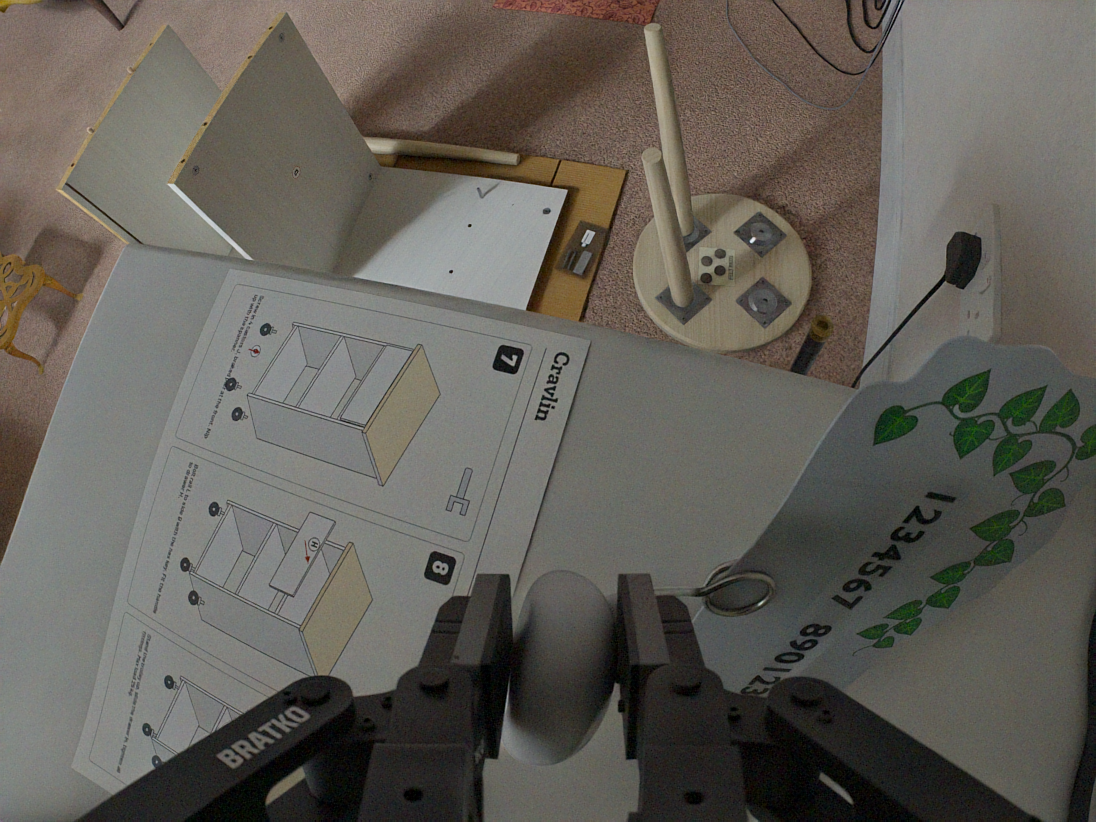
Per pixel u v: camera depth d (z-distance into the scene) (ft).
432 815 0.209
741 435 0.880
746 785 0.295
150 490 0.990
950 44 2.344
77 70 5.308
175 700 0.881
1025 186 1.498
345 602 0.890
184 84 3.065
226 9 5.106
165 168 3.174
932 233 2.452
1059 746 0.686
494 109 4.069
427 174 3.897
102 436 1.043
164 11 5.335
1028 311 1.417
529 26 4.283
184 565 0.942
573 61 4.109
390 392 0.969
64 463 1.044
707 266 3.452
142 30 5.302
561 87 4.048
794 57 3.896
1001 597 0.759
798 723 0.276
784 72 3.864
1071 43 1.322
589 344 0.945
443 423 0.943
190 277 1.106
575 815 0.769
